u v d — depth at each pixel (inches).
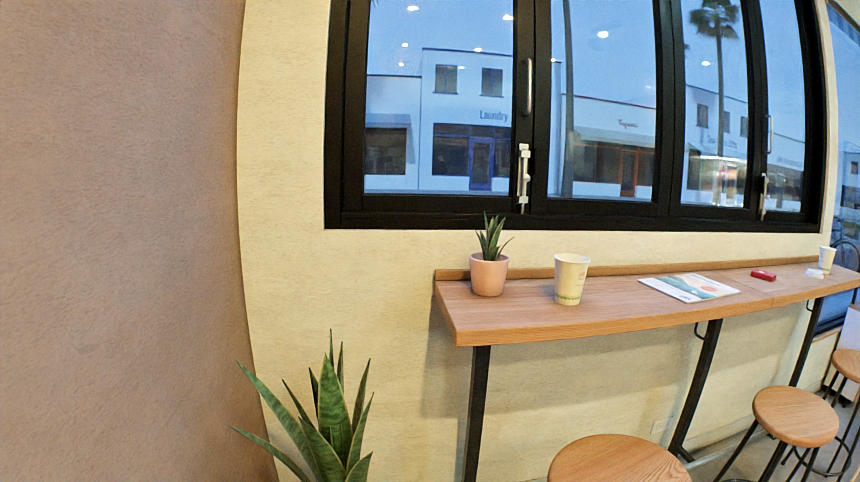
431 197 44.27
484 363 39.88
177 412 22.93
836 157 49.97
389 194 44.20
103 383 15.07
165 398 21.59
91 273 15.15
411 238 41.88
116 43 15.32
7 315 8.79
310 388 43.87
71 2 10.60
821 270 43.92
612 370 49.26
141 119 19.44
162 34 20.07
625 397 50.79
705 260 48.13
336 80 38.32
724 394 55.16
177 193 25.21
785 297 35.38
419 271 42.71
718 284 39.79
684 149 47.46
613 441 30.99
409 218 42.24
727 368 53.76
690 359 51.50
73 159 13.40
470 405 41.36
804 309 55.44
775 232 50.73
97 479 12.33
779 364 57.12
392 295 42.85
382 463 47.44
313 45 36.50
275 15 35.20
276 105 37.24
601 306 34.68
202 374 28.18
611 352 48.57
